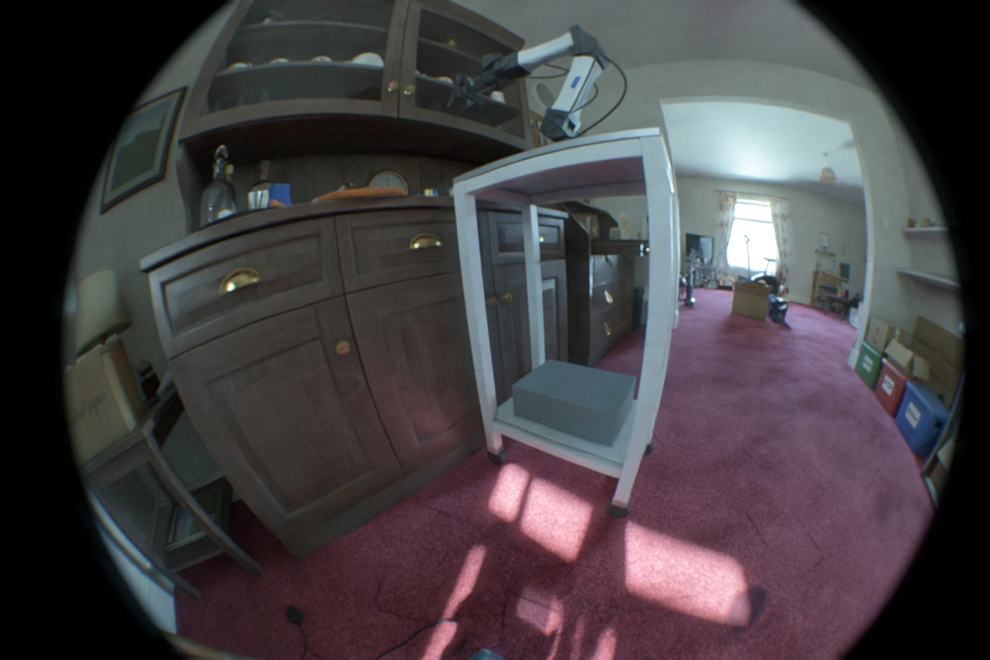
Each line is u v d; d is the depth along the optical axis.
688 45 0.648
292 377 0.415
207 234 0.199
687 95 1.074
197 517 0.184
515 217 0.818
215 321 0.263
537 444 0.662
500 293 0.841
